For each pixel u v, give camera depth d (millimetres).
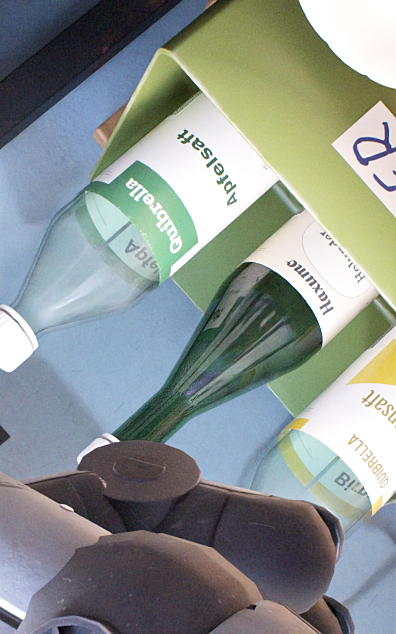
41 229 865
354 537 884
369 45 630
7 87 820
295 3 659
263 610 152
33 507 168
